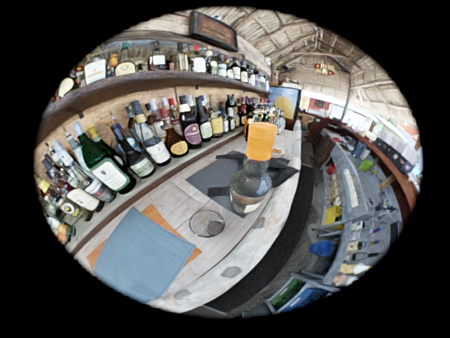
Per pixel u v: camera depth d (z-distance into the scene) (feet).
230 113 2.014
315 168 5.325
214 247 0.596
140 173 0.974
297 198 3.744
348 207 1.342
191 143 1.526
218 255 0.525
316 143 6.366
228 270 0.321
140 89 0.915
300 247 1.863
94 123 0.652
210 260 0.476
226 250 0.570
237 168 1.447
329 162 4.457
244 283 0.944
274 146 2.040
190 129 1.345
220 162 1.612
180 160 1.391
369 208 0.680
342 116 4.591
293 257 1.582
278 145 2.080
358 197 1.169
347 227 0.930
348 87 2.374
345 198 1.692
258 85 2.876
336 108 9.166
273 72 4.196
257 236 0.574
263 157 0.379
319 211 2.948
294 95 3.675
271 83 3.803
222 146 2.093
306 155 6.638
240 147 2.027
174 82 1.138
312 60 2.473
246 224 0.792
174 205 0.974
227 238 0.676
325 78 3.210
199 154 1.658
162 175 1.200
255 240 0.544
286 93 3.828
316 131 7.188
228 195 1.088
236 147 2.033
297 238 2.214
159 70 0.611
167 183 1.261
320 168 4.980
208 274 0.306
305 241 2.017
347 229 0.883
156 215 0.833
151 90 1.183
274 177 1.181
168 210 0.911
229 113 2.016
